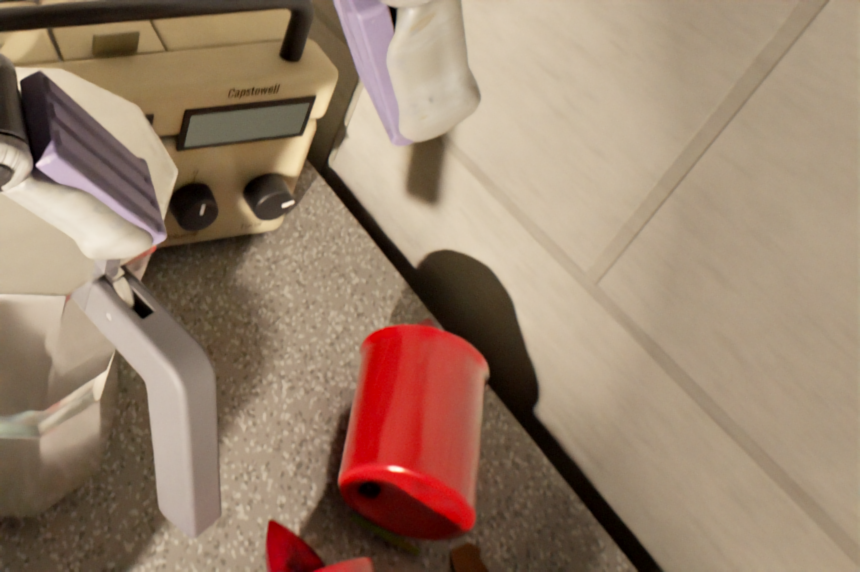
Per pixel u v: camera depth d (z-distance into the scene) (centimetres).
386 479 39.4
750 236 35.5
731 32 34.7
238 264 54.8
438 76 10.6
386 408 41.1
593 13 40.5
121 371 48.2
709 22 35.5
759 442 36.7
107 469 43.8
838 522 34.3
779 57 33.2
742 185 35.4
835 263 32.7
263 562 40.8
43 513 41.9
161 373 26.2
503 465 45.5
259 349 50.0
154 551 40.9
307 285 53.9
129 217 12.4
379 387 42.4
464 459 39.2
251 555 41.0
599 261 42.7
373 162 58.6
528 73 44.8
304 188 60.6
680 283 38.8
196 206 49.2
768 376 35.9
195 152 48.5
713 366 38.1
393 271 55.2
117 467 43.9
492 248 49.5
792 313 34.5
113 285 27.8
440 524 39.9
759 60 33.9
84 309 29.0
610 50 40.0
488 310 50.8
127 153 13.2
